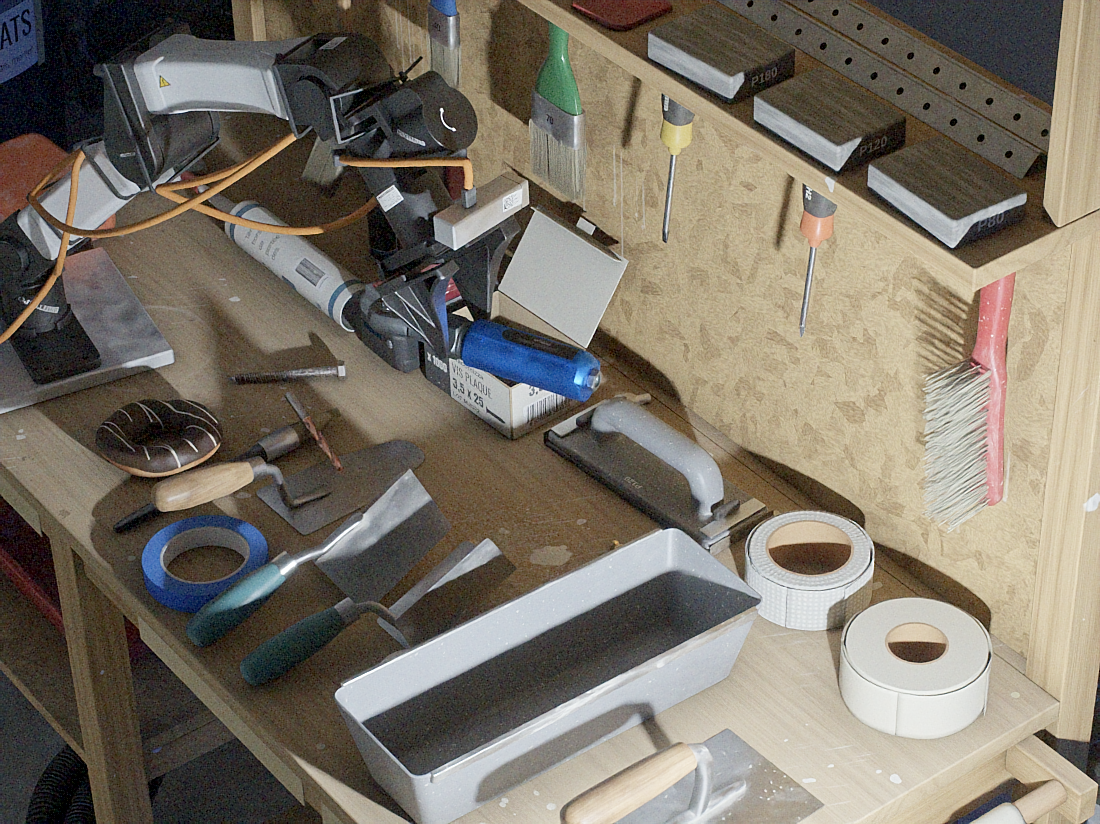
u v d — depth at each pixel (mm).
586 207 2809
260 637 2542
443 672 2412
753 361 2671
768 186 2540
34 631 3097
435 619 2502
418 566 2615
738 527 2627
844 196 2159
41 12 4357
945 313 2401
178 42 2556
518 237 2942
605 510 2673
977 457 2352
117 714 2879
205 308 2949
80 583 2760
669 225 2572
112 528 2668
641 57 2314
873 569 2598
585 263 2783
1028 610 2468
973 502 2403
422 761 2407
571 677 2486
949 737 2422
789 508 2670
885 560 2608
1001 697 2460
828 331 2551
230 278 2992
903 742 2418
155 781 3378
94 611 2789
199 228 3068
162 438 2776
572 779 2392
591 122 2740
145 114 2563
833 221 2396
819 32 2311
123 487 2716
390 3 2971
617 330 2852
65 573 2769
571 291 2790
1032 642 2455
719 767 2398
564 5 2385
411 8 2939
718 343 2708
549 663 2477
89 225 2729
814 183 2184
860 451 2584
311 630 2481
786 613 2527
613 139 2720
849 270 2489
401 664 2383
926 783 2383
